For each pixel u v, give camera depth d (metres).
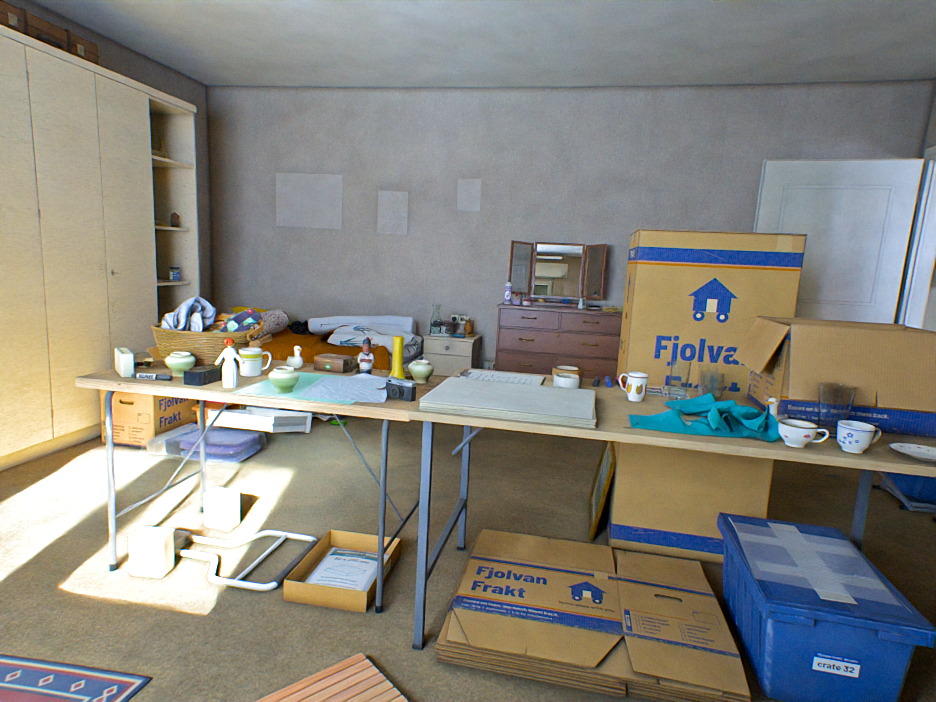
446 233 5.062
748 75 4.252
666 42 3.694
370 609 2.053
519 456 3.716
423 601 1.836
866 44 3.635
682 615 1.990
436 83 4.780
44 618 1.945
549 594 2.054
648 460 2.502
